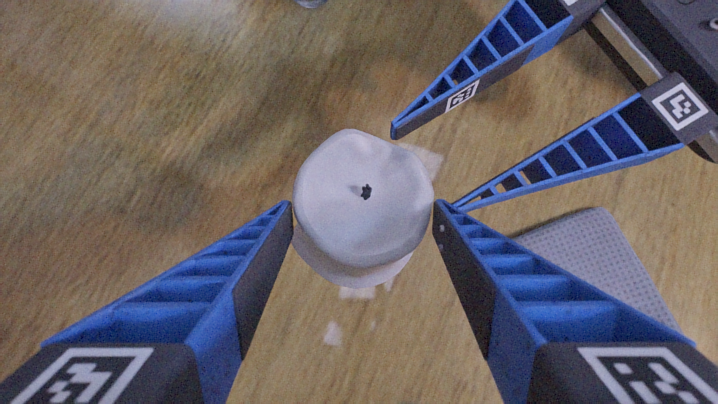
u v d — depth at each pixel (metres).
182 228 0.445
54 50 0.503
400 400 0.400
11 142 0.471
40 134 0.474
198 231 0.444
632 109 0.190
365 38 0.508
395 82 0.492
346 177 0.183
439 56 0.501
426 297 0.426
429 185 0.182
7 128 0.476
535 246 0.418
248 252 0.124
